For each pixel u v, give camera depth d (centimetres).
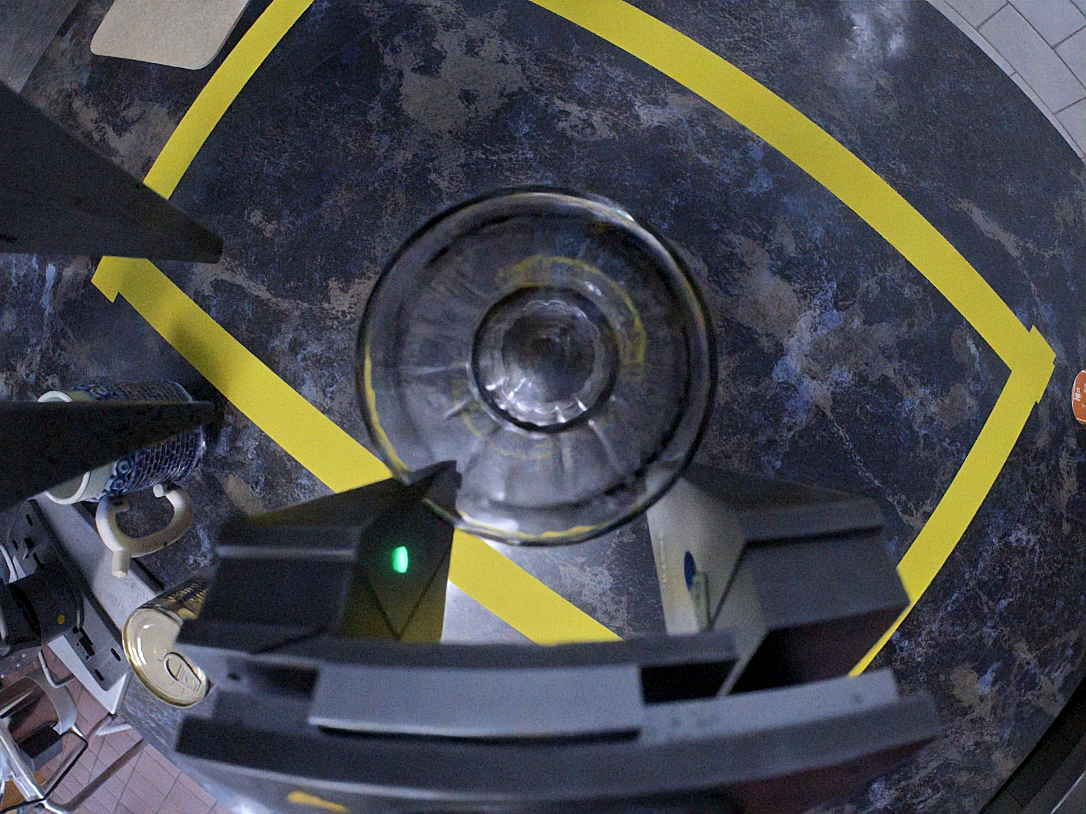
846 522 7.8
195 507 38.8
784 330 35.0
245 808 41.4
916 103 32.6
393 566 9.9
